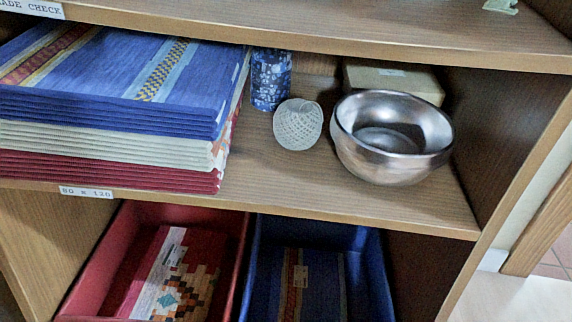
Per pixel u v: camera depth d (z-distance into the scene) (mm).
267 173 633
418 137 668
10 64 538
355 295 1087
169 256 1072
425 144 653
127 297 984
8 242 691
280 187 611
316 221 1131
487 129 593
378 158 554
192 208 1139
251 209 589
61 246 843
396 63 809
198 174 561
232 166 639
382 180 589
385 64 803
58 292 862
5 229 679
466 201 623
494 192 555
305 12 469
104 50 593
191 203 591
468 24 473
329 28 438
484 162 590
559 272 1359
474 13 502
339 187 622
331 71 899
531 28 471
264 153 671
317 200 596
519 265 1290
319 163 663
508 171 528
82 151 545
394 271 961
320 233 1159
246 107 776
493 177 562
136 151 540
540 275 1341
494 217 556
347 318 1013
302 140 653
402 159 546
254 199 587
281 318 995
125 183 575
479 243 589
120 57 581
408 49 424
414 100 671
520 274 1314
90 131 527
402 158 545
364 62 803
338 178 638
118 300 1030
